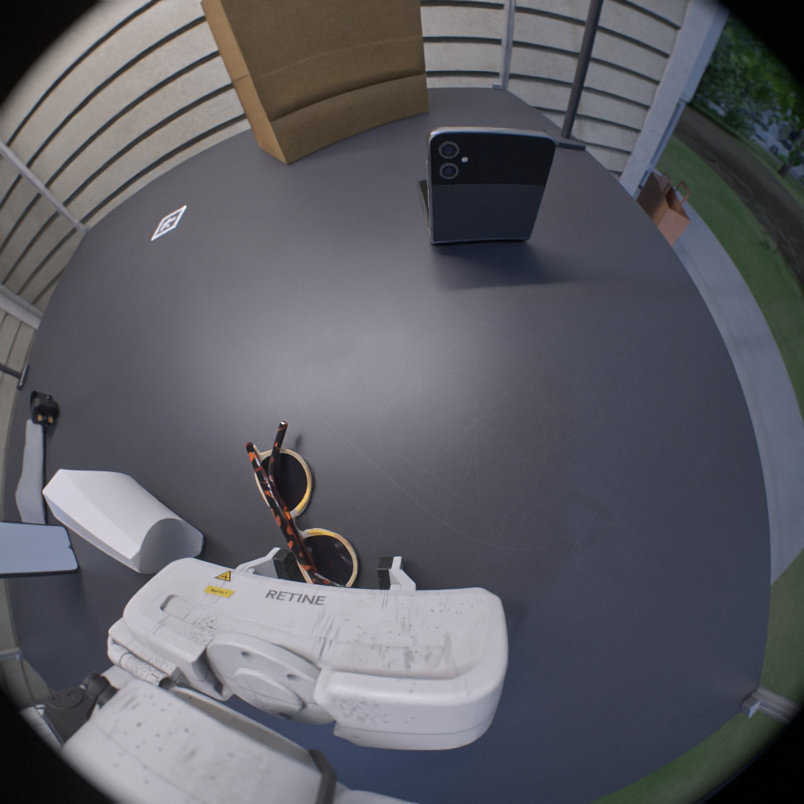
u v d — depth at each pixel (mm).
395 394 224
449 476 202
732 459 175
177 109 375
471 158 168
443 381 224
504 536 186
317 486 207
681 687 107
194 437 226
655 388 207
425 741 59
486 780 103
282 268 278
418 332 239
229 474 214
